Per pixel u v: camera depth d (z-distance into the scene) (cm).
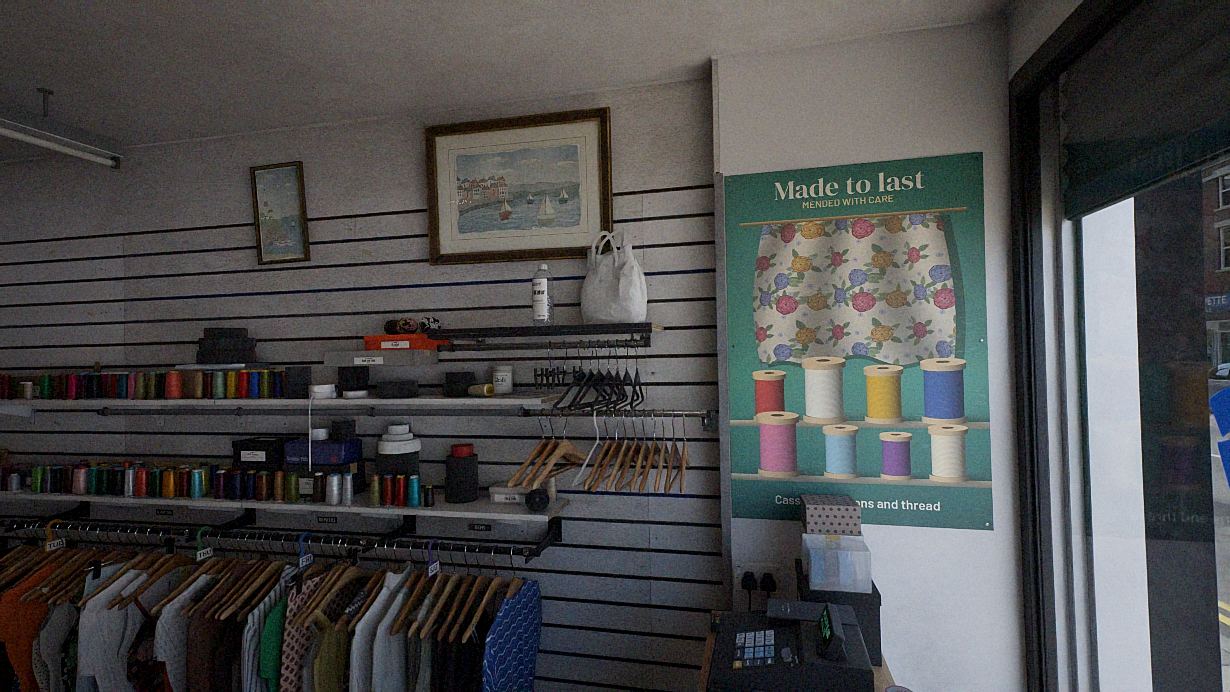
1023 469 171.8
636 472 175.9
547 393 222.7
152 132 254.2
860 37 186.4
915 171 182.0
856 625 144.7
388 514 230.2
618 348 195.3
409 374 236.5
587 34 181.7
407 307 237.0
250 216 255.0
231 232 257.2
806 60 190.1
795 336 189.8
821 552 165.1
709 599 208.0
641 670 213.4
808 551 172.8
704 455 208.7
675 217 213.4
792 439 189.8
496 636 179.3
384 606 197.0
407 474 222.5
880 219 184.2
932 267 180.7
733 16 173.8
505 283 227.1
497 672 179.2
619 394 179.3
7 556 241.7
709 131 209.3
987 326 177.4
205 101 224.7
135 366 270.7
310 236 247.9
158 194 266.5
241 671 192.0
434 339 209.6
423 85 213.6
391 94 220.5
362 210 242.2
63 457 278.0
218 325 258.4
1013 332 175.8
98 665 212.5
